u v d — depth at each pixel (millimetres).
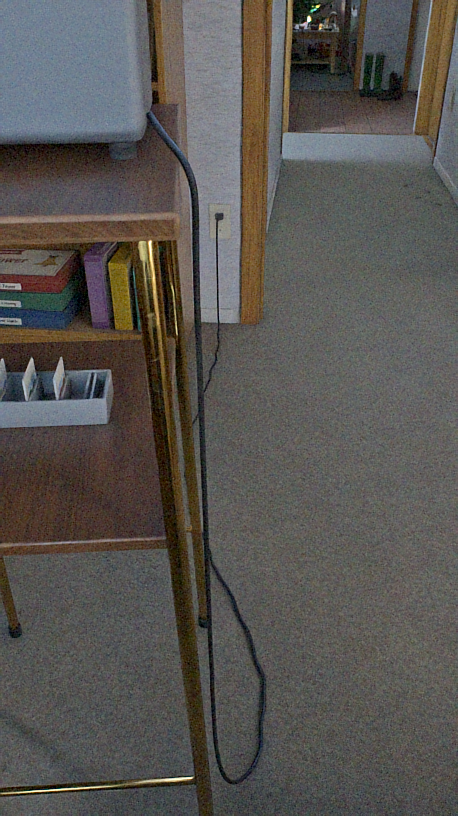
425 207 3492
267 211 3260
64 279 2073
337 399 1906
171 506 536
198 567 1144
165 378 477
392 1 6546
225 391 1945
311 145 4794
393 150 4645
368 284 2619
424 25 6628
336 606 1279
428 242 3031
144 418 724
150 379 477
